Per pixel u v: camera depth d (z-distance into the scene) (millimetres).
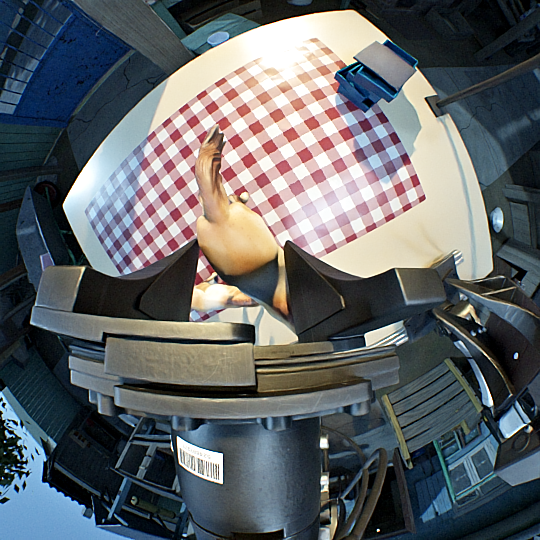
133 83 873
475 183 341
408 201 388
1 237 918
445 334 334
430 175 360
